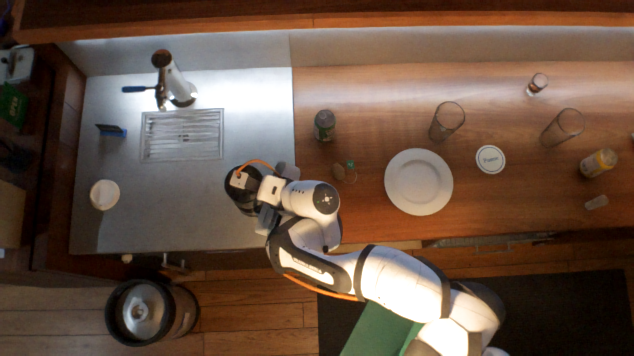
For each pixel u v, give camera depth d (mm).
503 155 1422
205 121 1460
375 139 1429
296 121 1440
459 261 2126
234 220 1349
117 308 1656
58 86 1349
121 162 1391
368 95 1471
